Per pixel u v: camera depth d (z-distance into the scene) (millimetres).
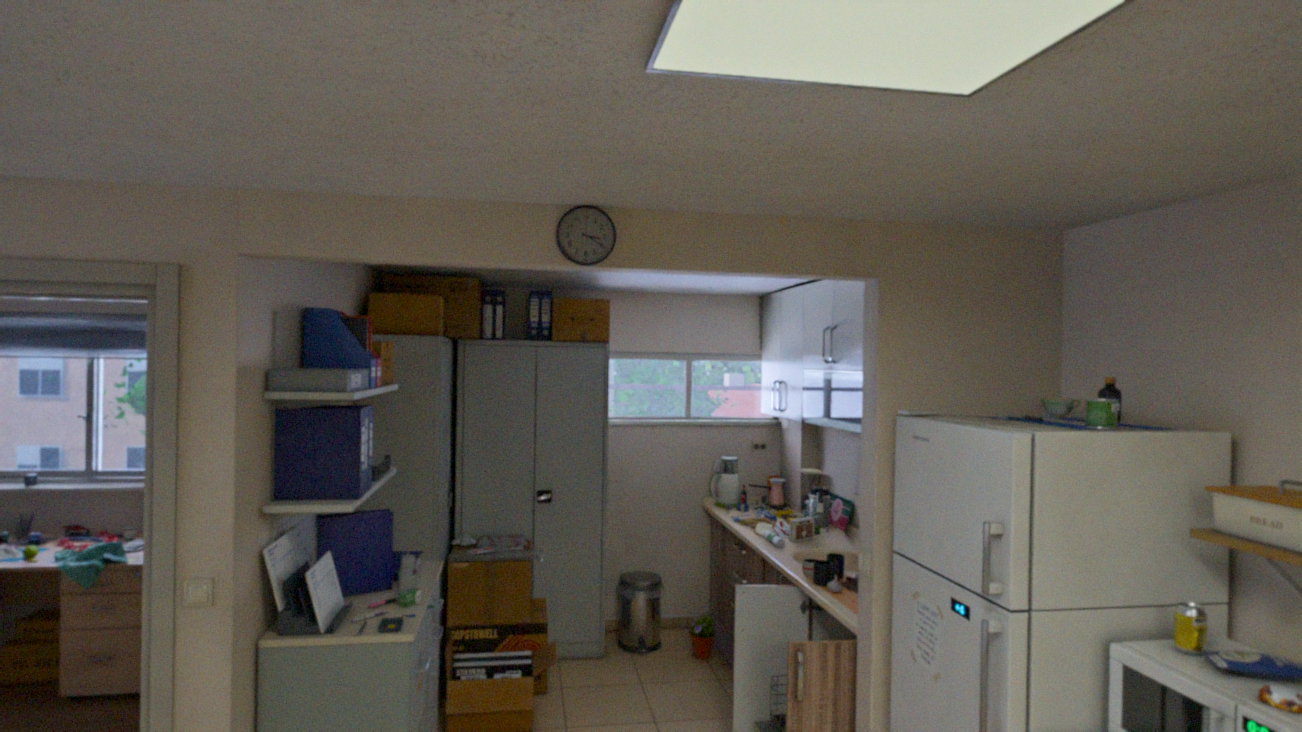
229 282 2238
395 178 2083
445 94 1411
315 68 1294
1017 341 2657
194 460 2225
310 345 2844
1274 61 1193
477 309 4255
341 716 2468
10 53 1252
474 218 2351
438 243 2334
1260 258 1967
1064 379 2672
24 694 3976
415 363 3838
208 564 2233
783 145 1701
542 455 4536
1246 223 2007
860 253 2559
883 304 2574
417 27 1126
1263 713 1517
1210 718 1581
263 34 1160
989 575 1916
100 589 3894
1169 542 1965
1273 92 1326
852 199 2244
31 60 1281
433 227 2332
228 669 2244
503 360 4496
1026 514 1897
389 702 2492
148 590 2212
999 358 2646
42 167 2030
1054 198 2183
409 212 2320
